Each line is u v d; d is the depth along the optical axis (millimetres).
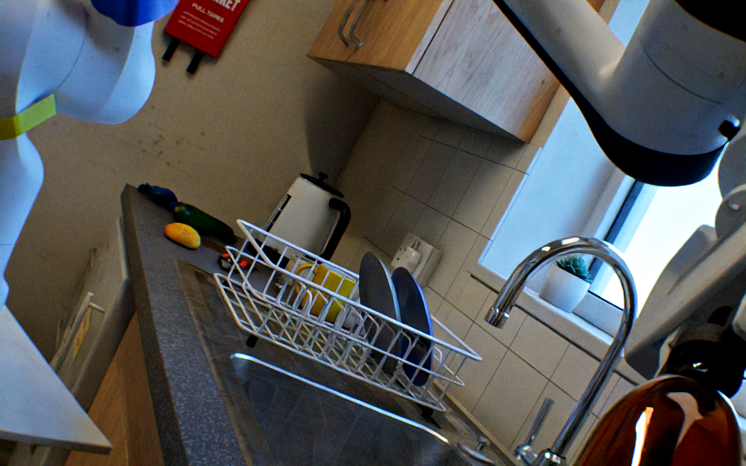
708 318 440
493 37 1699
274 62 2564
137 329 1378
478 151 1941
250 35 2522
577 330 1363
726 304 426
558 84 1768
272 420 1195
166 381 913
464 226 1844
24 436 759
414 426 1276
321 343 1512
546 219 1760
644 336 474
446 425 1368
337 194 2035
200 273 1515
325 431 1226
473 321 1646
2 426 743
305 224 2018
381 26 1917
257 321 1422
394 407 1333
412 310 1433
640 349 477
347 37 2120
